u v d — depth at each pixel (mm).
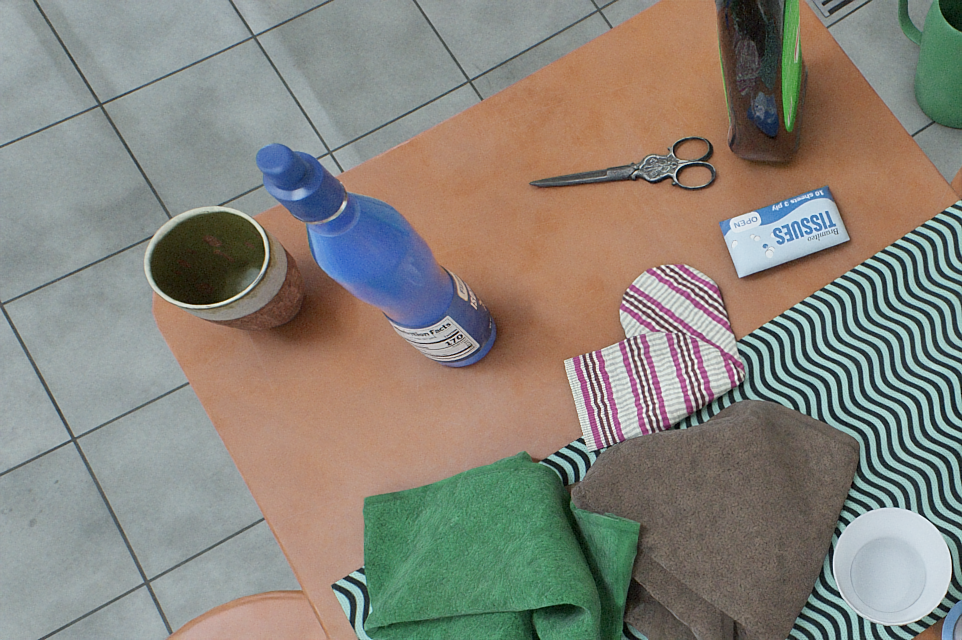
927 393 708
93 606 1467
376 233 578
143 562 1484
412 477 709
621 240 763
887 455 694
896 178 767
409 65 1741
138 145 1708
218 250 732
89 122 1724
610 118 798
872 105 789
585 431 707
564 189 779
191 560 1481
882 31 1718
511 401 724
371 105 1719
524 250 764
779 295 741
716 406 713
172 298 680
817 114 789
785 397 713
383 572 673
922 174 767
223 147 1702
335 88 1731
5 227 1667
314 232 566
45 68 1758
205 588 1467
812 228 734
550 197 778
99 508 1513
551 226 769
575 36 1747
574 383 719
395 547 678
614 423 705
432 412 724
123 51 1765
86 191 1683
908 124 1659
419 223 775
